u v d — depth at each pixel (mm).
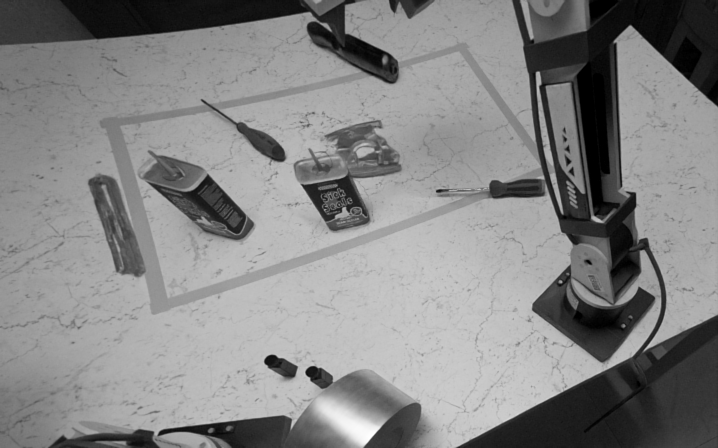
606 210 457
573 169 379
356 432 378
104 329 570
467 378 539
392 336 568
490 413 517
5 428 515
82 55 812
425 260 630
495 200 689
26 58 798
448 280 613
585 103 385
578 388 1417
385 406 401
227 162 715
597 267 459
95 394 531
